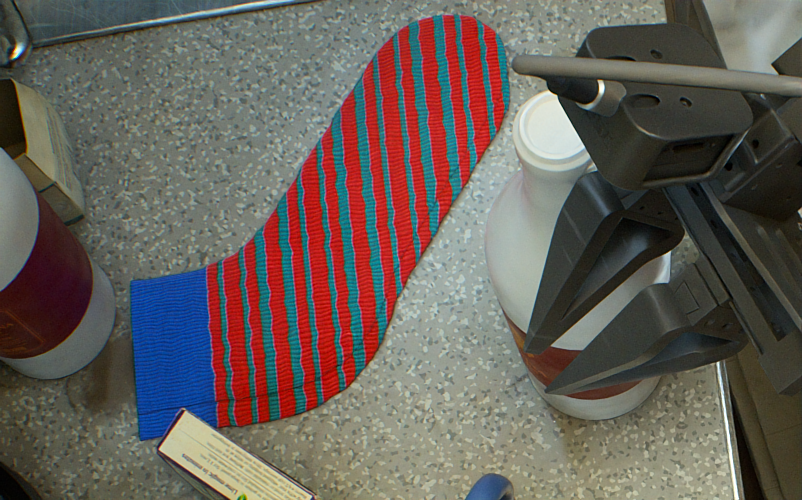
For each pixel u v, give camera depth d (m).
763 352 0.586
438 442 0.884
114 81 0.933
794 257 0.602
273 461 0.880
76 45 0.939
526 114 0.624
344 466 0.880
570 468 0.882
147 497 0.873
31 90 0.868
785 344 0.578
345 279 0.900
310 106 0.931
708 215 0.602
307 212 0.909
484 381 0.893
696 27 1.245
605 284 0.648
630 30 0.520
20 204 0.742
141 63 0.936
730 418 1.003
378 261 0.903
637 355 0.604
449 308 0.903
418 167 0.916
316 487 0.877
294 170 0.921
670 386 0.895
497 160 0.925
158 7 0.939
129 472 0.876
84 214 0.909
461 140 0.921
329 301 0.897
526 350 0.654
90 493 0.873
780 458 1.669
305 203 0.910
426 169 0.916
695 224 0.599
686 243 0.915
